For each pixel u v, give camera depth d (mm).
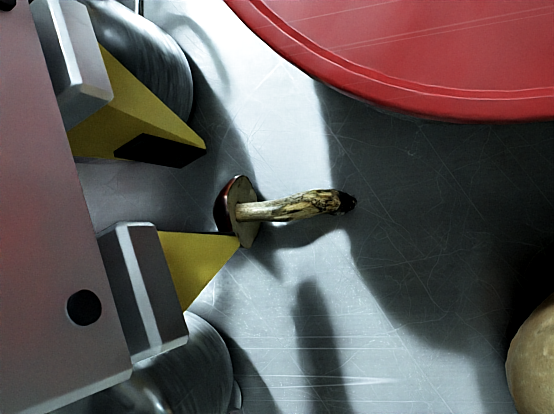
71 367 74
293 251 239
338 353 238
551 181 208
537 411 176
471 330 221
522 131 210
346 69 113
